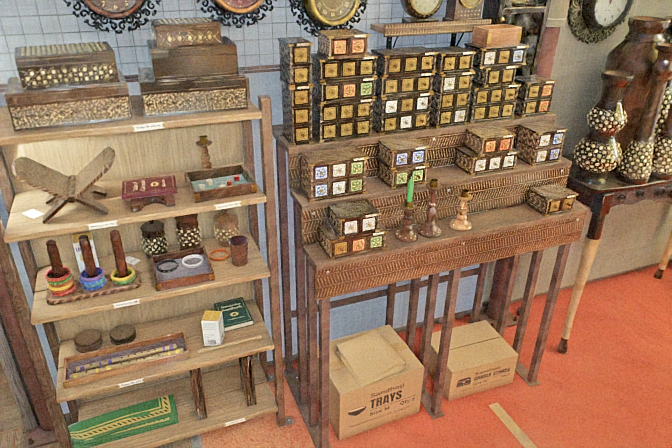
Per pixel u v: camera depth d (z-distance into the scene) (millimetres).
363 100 1816
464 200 1874
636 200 2397
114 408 2189
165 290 1784
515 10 2038
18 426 2251
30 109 1422
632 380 2530
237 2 1712
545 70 2266
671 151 2295
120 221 1606
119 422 2112
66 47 1498
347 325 2615
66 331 2046
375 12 1967
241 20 1804
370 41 2010
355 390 2112
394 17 1989
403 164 1842
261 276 1884
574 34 2301
